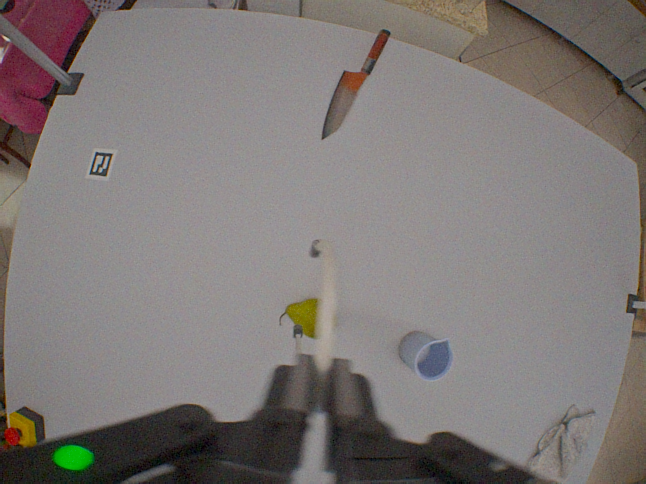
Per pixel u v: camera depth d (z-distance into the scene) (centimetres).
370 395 8.3
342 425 6.6
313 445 49.1
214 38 52.7
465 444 5.3
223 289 49.6
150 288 48.1
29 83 66.6
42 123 78.3
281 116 52.9
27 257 44.7
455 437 5.4
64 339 44.7
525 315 55.9
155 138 50.0
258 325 49.9
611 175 63.2
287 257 51.3
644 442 161.8
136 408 45.7
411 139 55.5
